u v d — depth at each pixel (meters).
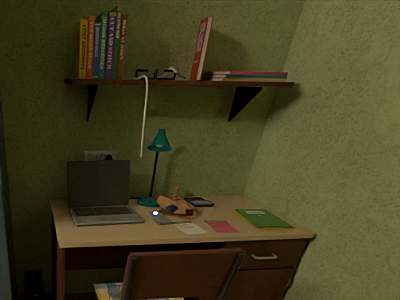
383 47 1.152
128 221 1.493
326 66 1.370
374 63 1.184
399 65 1.107
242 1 1.431
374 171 1.203
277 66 1.587
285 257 1.512
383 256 1.188
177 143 1.732
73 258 1.989
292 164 1.571
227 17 1.456
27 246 1.961
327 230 1.405
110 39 1.291
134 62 1.509
